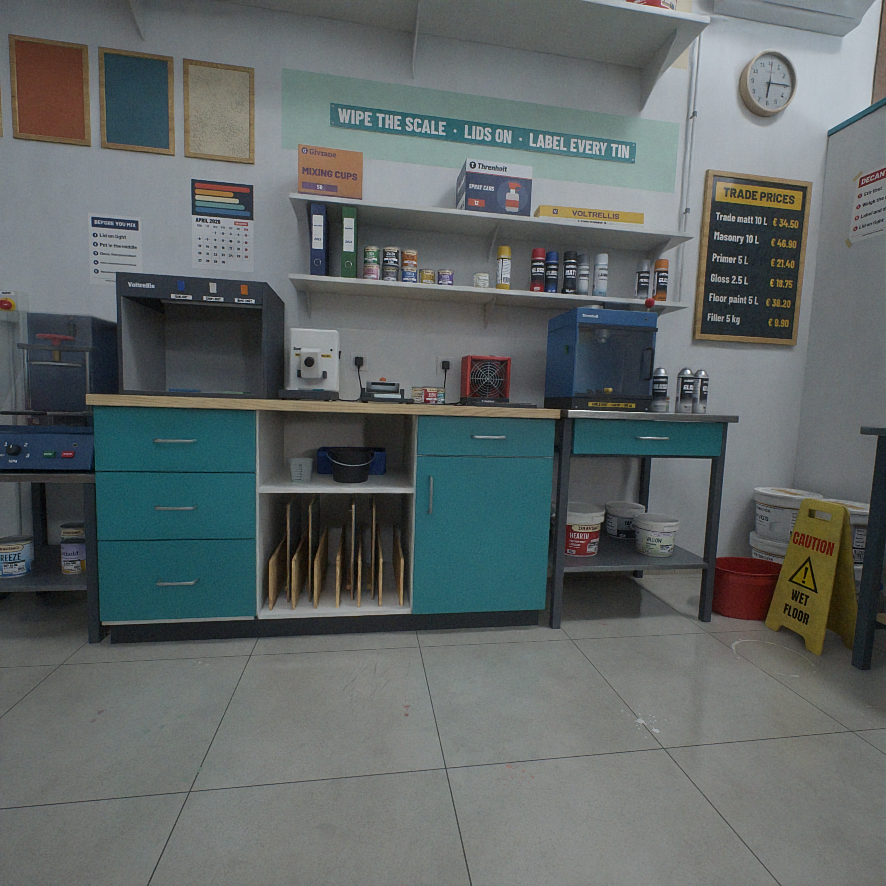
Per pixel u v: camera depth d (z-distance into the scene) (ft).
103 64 6.617
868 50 8.447
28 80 6.504
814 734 4.545
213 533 5.607
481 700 4.888
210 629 5.899
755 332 8.564
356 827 3.394
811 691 5.246
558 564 6.410
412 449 6.269
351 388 7.550
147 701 4.691
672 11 6.771
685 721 4.669
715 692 5.166
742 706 4.937
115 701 4.675
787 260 8.528
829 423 8.371
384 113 7.263
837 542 6.007
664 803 3.691
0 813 3.408
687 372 6.607
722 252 8.315
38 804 3.492
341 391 7.530
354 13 6.910
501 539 6.181
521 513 6.191
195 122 6.872
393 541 7.697
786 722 4.707
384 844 3.272
